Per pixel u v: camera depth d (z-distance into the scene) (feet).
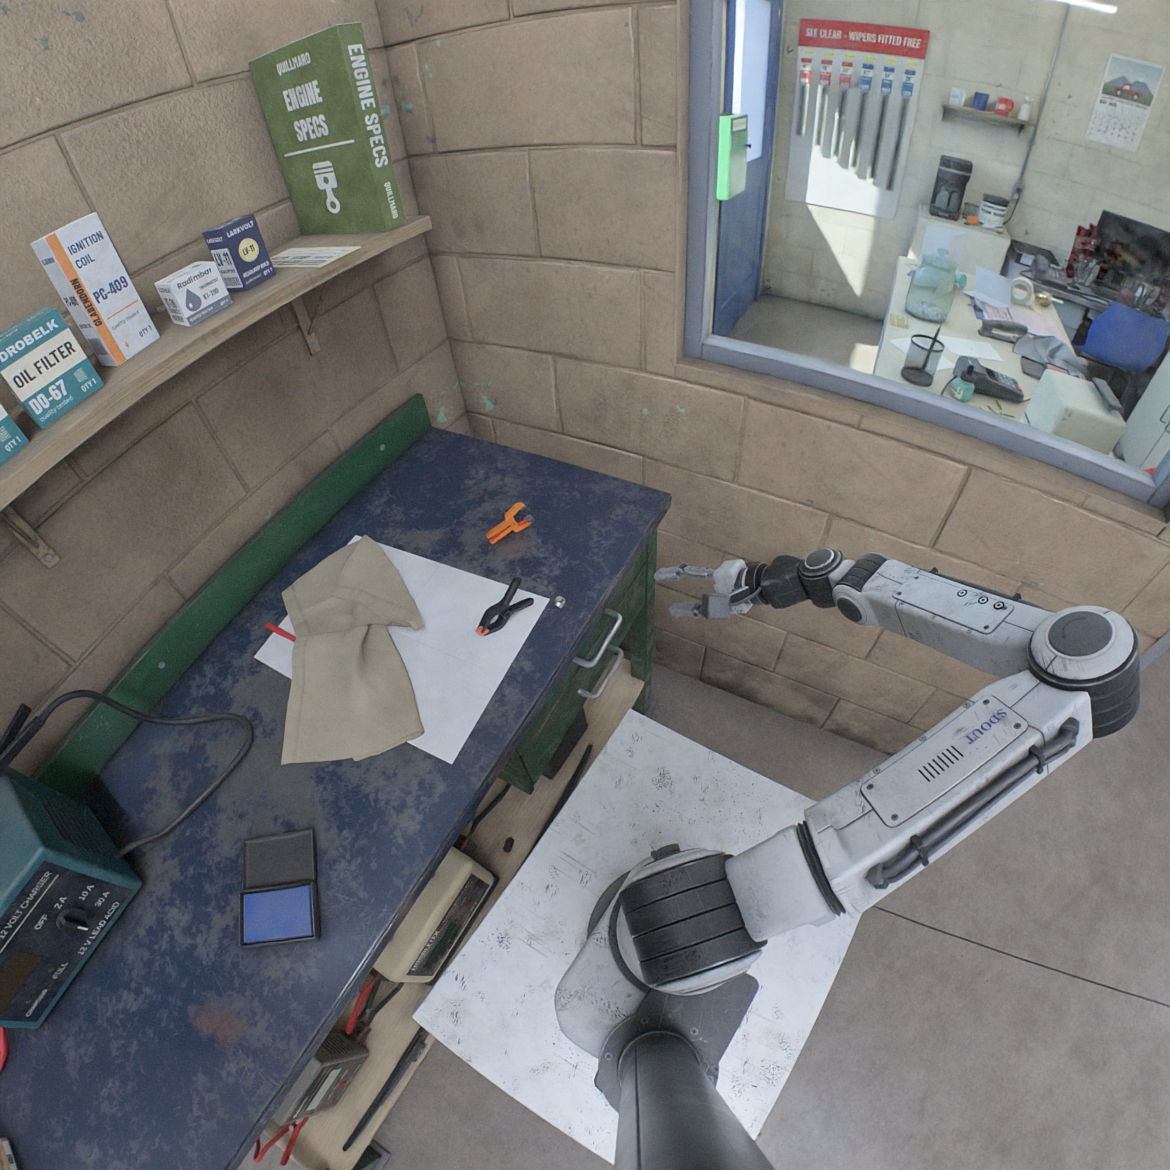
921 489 2.829
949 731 0.913
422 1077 3.343
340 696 2.476
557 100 2.179
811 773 4.855
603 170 2.382
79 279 1.310
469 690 2.501
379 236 2.115
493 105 2.315
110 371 1.539
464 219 2.952
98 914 1.648
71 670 2.061
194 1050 1.462
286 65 1.655
